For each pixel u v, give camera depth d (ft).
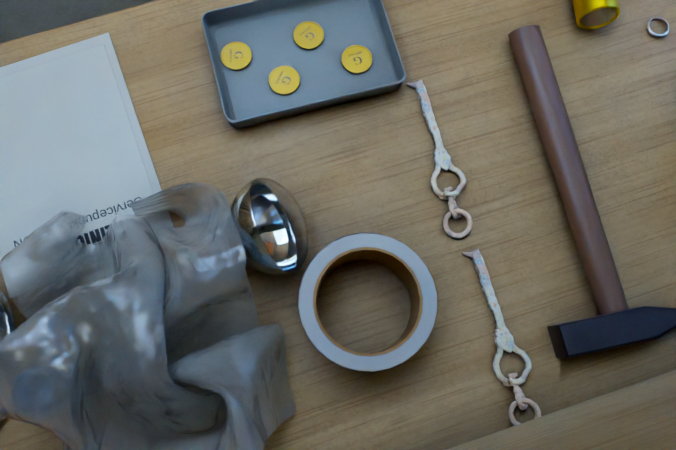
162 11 1.818
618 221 1.679
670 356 1.595
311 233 1.663
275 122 1.738
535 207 1.686
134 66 1.775
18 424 1.541
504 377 1.563
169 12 1.817
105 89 1.753
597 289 1.575
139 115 1.740
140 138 1.720
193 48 1.790
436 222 1.674
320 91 1.751
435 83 1.771
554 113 1.676
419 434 1.544
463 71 1.781
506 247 1.659
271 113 1.668
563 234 1.669
